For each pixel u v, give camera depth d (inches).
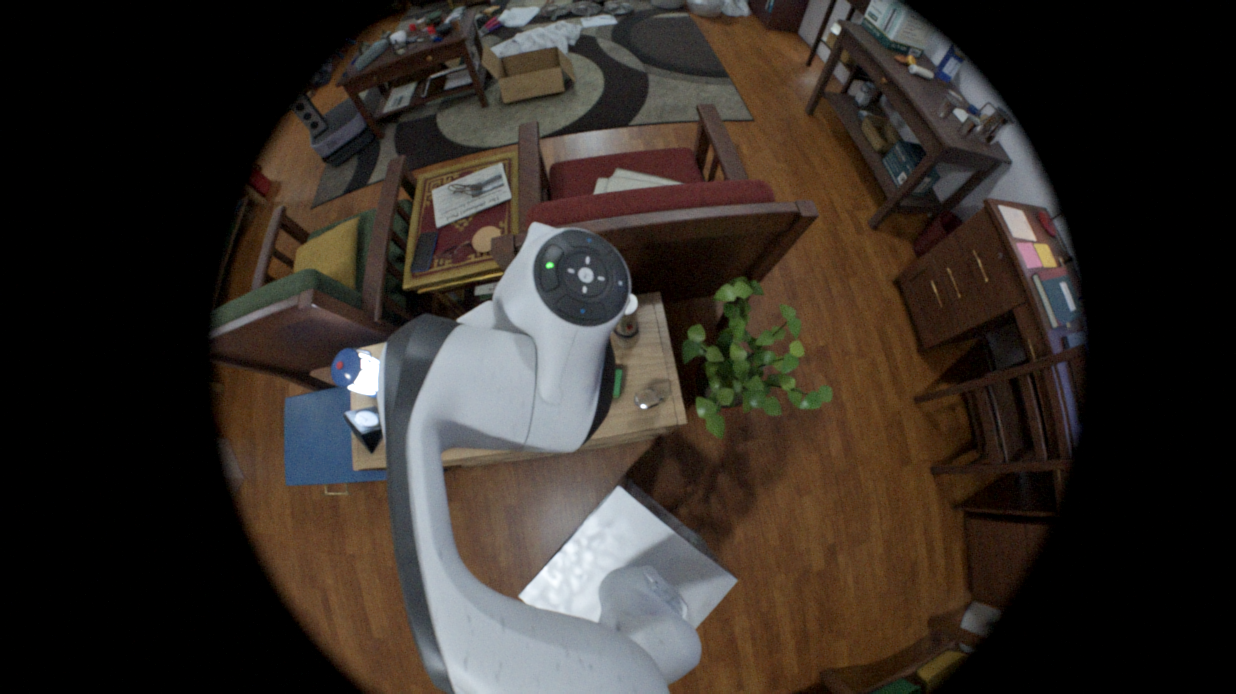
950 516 53.09
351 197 67.58
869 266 66.54
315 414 39.14
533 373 9.57
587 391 10.09
